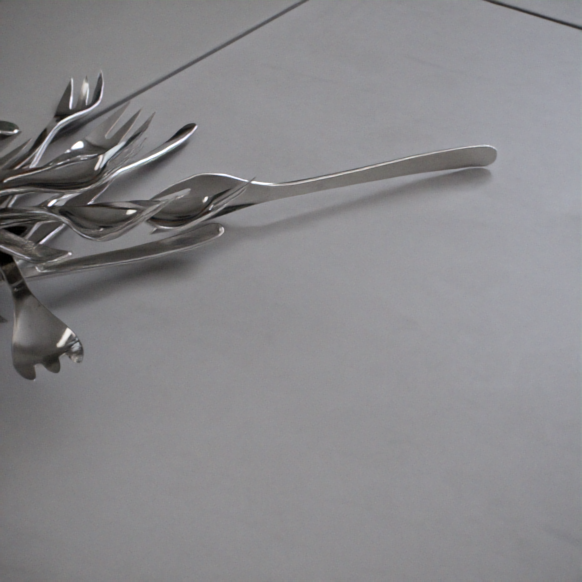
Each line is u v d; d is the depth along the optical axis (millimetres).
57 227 568
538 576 417
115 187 604
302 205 595
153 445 463
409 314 529
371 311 530
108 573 414
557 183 615
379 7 777
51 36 736
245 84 692
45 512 435
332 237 574
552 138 651
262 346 510
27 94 678
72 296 534
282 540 427
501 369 501
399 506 441
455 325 524
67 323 520
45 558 419
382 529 432
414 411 481
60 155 611
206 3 777
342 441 467
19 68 703
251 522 433
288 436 468
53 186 516
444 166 617
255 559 420
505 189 610
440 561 421
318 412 479
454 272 554
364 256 562
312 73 704
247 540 427
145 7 771
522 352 510
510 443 467
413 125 659
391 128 656
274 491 445
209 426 472
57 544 424
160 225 484
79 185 514
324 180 588
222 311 528
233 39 740
